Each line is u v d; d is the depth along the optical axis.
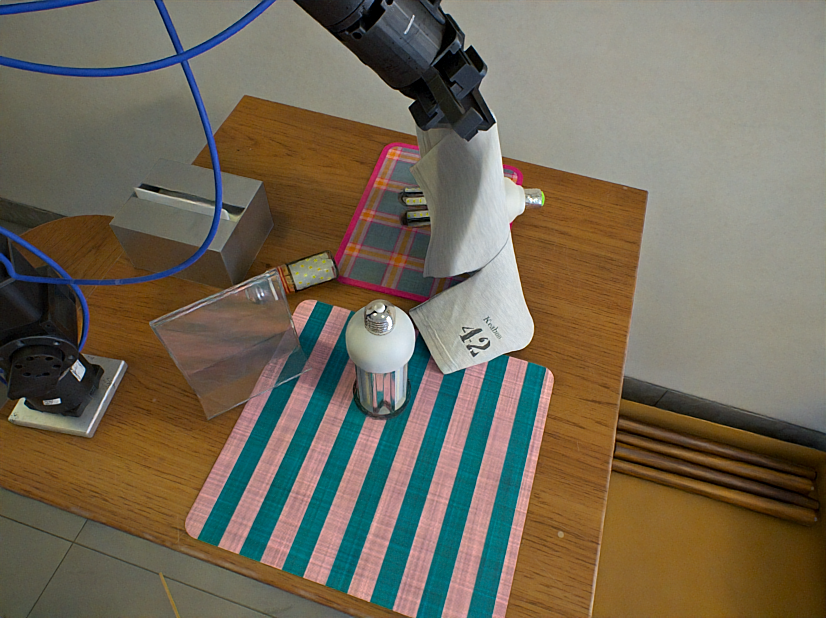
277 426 0.594
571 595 0.517
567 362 0.646
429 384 0.624
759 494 1.240
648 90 0.761
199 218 0.646
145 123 1.120
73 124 1.191
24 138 1.284
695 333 1.111
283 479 0.564
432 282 0.697
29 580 1.128
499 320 0.600
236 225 0.643
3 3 0.989
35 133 1.256
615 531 1.205
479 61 0.398
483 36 0.772
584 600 0.516
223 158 0.806
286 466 0.571
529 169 0.812
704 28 0.682
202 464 0.572
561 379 0.634
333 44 0.852
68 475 0.562
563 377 0.636
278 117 0.857
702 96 0.746
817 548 1.199
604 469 0.581
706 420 1.326
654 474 1.247
